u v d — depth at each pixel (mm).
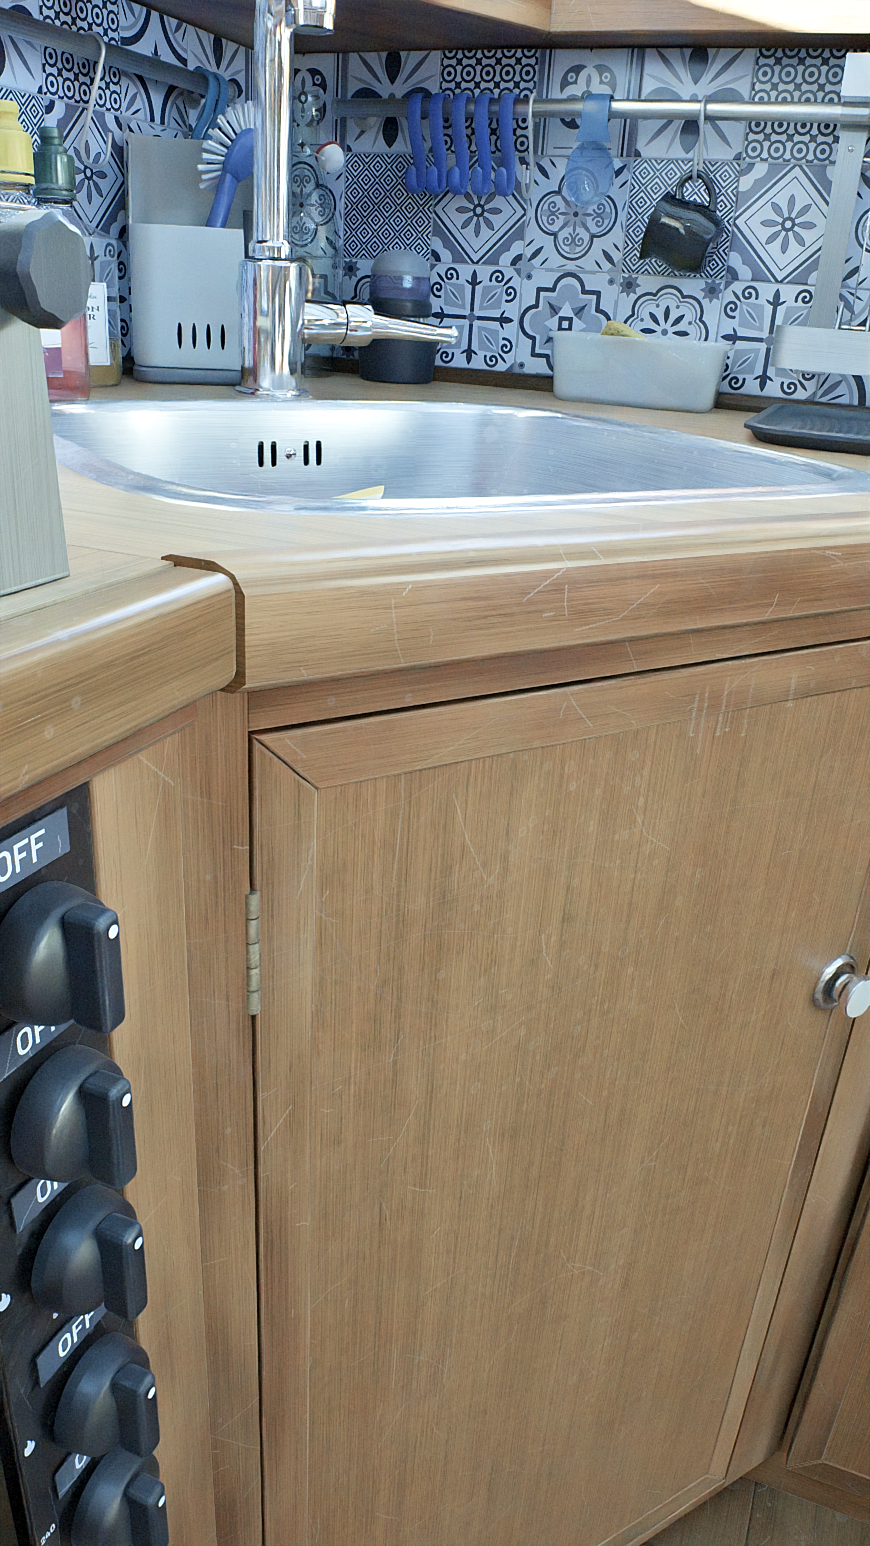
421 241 1101
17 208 274
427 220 1091
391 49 1044
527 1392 662
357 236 1124
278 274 821
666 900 547
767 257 986
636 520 456
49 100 849
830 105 889
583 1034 553
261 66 774
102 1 875
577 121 1005
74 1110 318
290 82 784
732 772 536
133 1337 419
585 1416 715
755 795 553
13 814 283
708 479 751
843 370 743
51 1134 312
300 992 441
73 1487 399
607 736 480
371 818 428
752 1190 715
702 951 580
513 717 445
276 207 812
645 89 974
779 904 602
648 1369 737
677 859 539
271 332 837
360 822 426
